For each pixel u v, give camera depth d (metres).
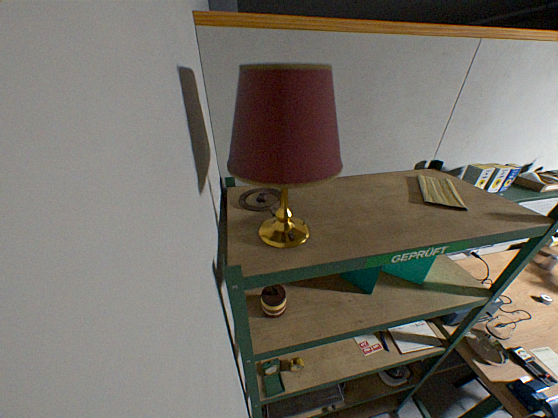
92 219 0.100
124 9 0.159
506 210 0.652
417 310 0.727
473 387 1.553
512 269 0.722
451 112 0.865
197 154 0.391
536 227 0.581
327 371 0.891
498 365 0.907
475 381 1.583
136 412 0.117
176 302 0.197
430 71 0.760
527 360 0.902
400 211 0.648
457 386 1.540
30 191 0.072
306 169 0.354
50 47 0.087
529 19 3.923
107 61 0.128
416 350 0.956
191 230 0.283
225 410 0.377
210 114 0.679
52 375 0.072
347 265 0.486
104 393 0.095
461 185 0.807
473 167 0.896
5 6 0.071
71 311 0.083
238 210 0.654
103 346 0.098
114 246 0.114
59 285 0.079
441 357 1.009
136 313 0.128
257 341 0.641
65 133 0.090
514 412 0.792
